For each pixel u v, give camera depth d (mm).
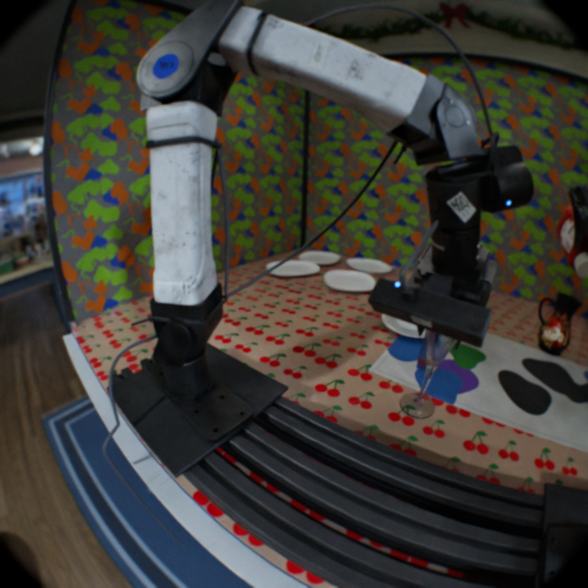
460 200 206
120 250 649
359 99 188
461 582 103
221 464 245
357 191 1126
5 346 1554
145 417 286
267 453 265
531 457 239
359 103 194
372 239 1156
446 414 354
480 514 172
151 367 367
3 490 515
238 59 181
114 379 350
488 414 338
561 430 261
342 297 792
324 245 1314
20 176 3888
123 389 326
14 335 1745
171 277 251
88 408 1211
